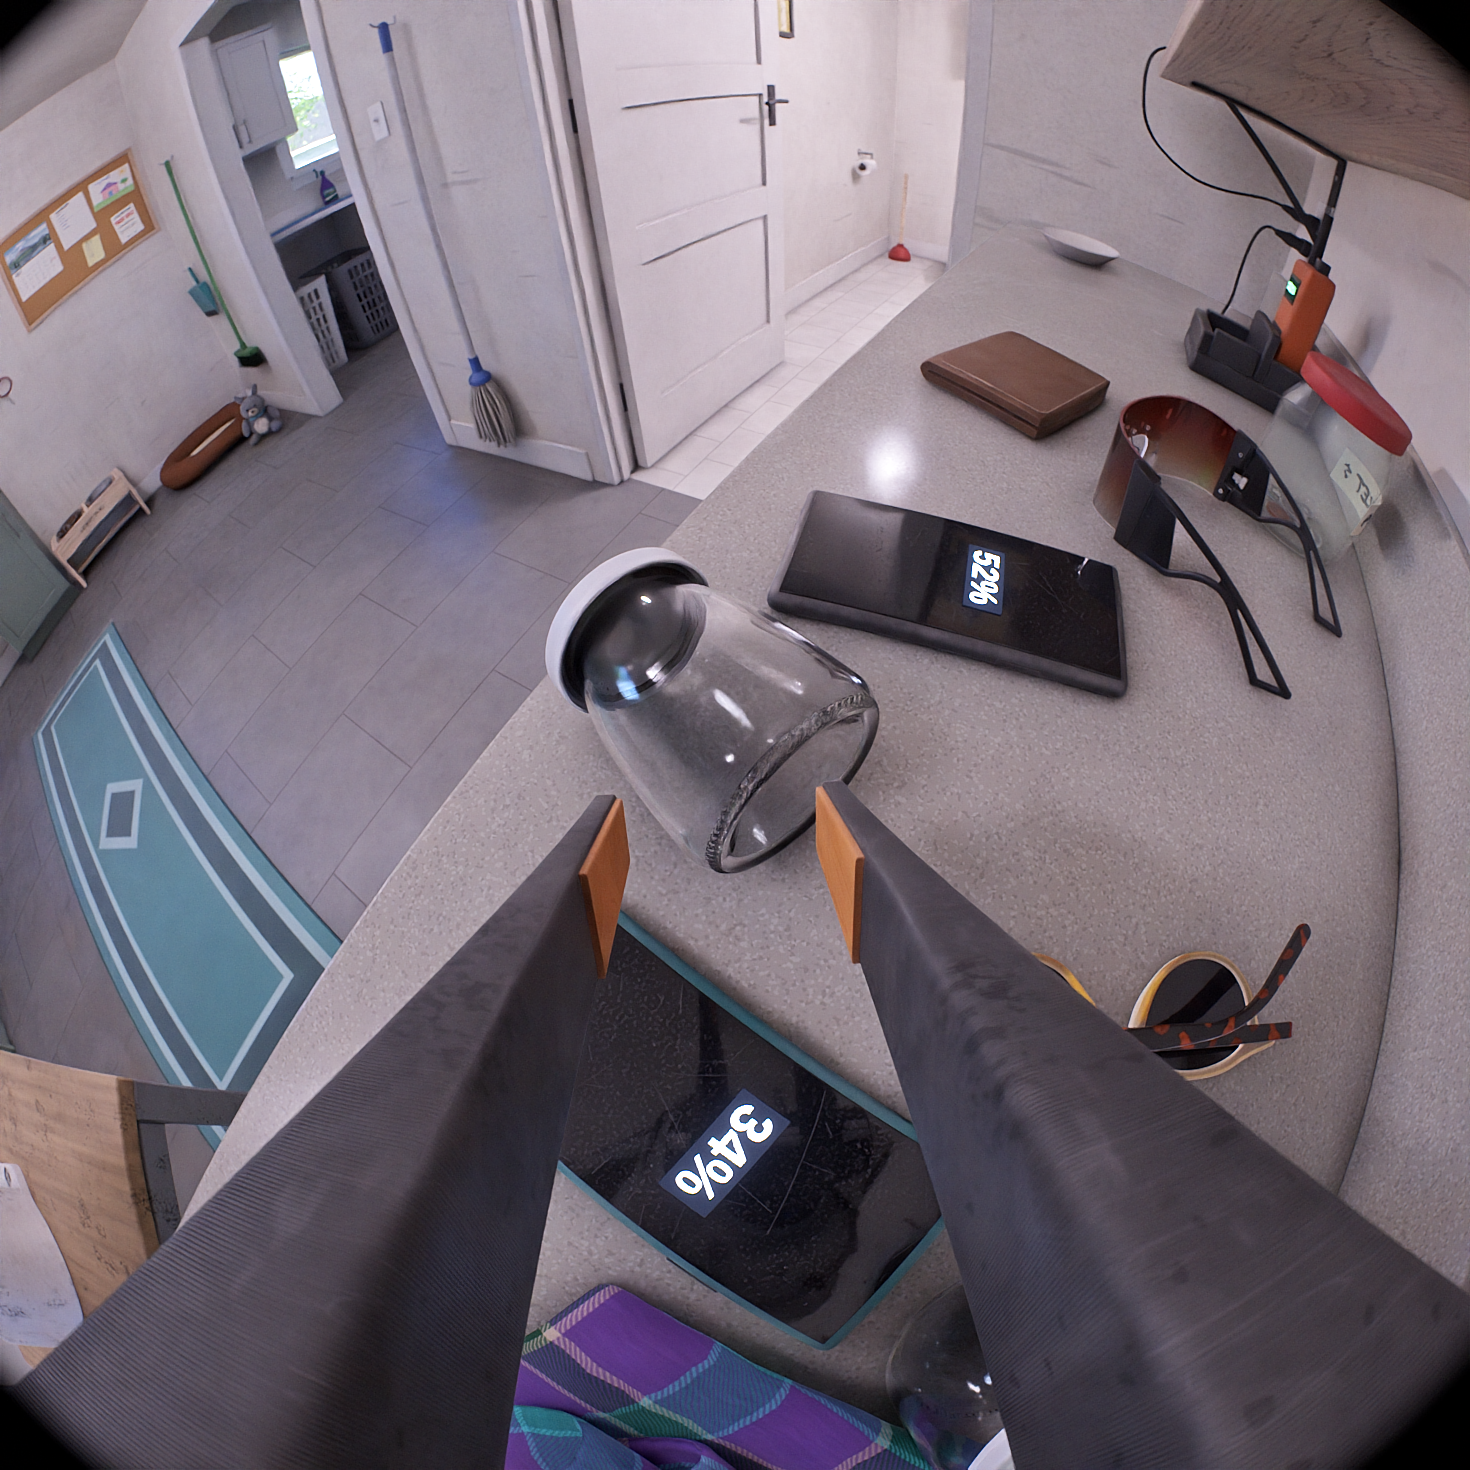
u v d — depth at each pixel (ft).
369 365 8.119
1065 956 0.555
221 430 7.449
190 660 4.895
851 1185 0.432
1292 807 0.604
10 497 4.480
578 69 2.345
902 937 0.180
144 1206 0.526
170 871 3.662
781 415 6.040
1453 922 0.358
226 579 5.504
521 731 0.734
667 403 5.323
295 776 4.101
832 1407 0.292
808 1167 0.444
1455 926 0.351
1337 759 0.629
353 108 2.610
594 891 0.241
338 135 2.853
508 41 1.984
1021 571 0.781
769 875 0.628
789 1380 0.324
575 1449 0.268
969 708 0.716
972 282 1.487
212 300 5.834
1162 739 0.675
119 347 5.221
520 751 0.719
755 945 0.591
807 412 1.060
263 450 7.084
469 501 5.625
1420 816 0.504
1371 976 0.460
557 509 5.420
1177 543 0.860
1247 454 0.788
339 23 1.740
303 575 5.330
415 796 3.970
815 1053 0.531
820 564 0.799
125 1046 2.849
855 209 7.654
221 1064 2.889
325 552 5.478
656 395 5.124
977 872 0.612
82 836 3.833
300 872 3.688
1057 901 0.587
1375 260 0.668
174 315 5.856
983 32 1.273
